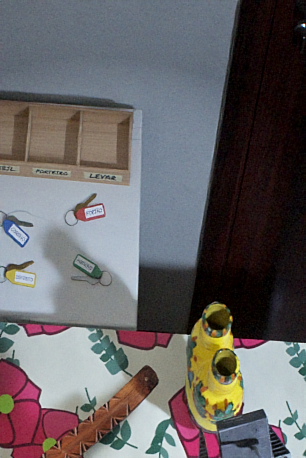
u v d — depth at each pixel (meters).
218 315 1.735
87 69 2.125
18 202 2.085
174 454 1.843
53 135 2.132
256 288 2.668
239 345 1.914
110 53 2.088
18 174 2.100
